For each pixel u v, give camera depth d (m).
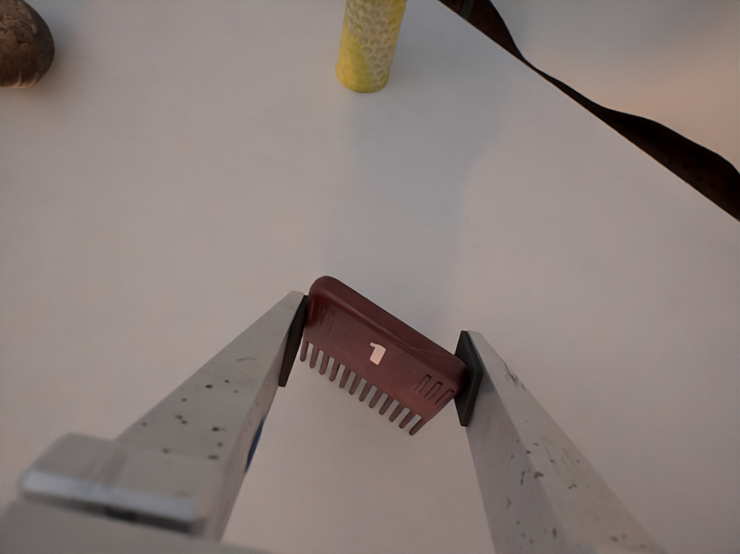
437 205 0.267
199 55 0.283
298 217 0.253
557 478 0.109
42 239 0.231
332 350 0.191
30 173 0.242
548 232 0.270
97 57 0.273
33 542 0.060
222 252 0.241
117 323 0.222
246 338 0.140
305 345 0.210
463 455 0.221
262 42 0.293
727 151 0.305
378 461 0.215
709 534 0.222
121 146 0.255
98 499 0.073
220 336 0.226
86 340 0.217
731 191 0.364
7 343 0.212
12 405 0.204
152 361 0.218
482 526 0.211
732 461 0.236
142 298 0.227
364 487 0.210
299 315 0.169
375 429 0.220
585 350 0.247
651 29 0.269
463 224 0.265
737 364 0.256
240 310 0.231
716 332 0.261
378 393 0.205
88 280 0.227
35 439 0.200
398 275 0.249
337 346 0.187
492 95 0.301
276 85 0.282
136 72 0.273
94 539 0.062
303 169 0.264
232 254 0.241
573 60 0.301
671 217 0.285
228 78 0.280
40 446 0.200
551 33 0.297
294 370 0.224
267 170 0.261
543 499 0.103
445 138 0.285
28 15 0.246
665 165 0.383
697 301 0.267
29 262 0.226
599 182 0.288
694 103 0.294
